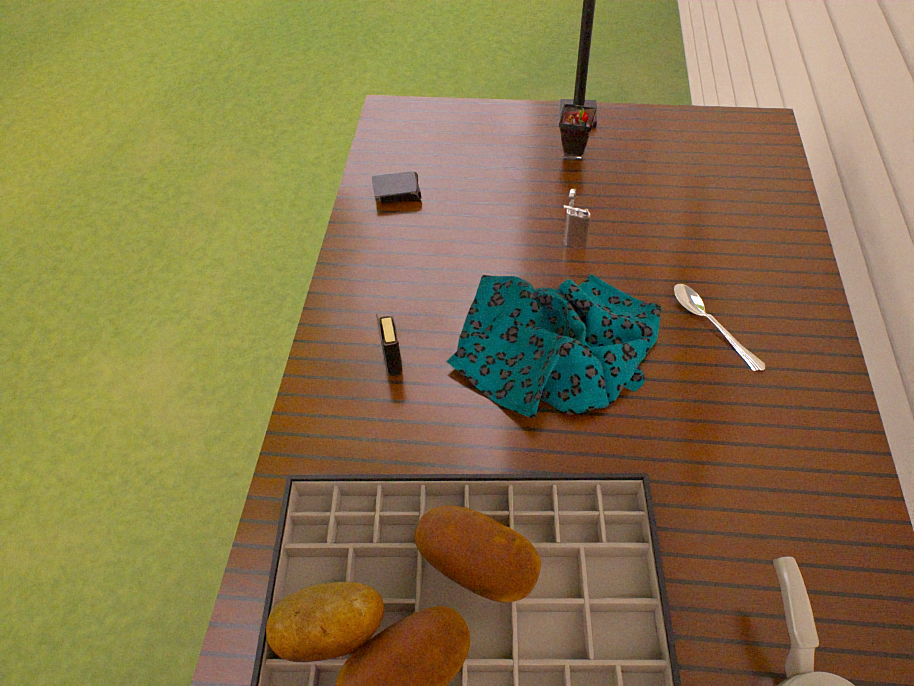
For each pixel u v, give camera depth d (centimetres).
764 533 79.2
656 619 72.5
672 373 92.1
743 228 107.3
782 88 157.6
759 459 84.6
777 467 83.9
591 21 111.1
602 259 104.3
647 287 100.9
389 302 100.4
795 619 66.2
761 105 172.0
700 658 71.7
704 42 239.3
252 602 76.1
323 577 76.4
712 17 229.8
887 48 110.0
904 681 70.0
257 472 85.2
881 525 79.4
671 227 107.8
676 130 121.5
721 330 94.9
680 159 117.0
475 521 71.2
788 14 156.7
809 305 98.2
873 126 113.0
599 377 87.2
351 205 112.5
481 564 69.0
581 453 85.6
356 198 113.4
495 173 116.1
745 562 77.3
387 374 93.2
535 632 72.5
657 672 70.0
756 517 80.3
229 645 73.6
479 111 126.0
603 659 70.8
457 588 75.4
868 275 111.5
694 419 88.0
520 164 117.3
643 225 108.2
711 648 72.2
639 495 80.0
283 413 90.0
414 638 64.4
